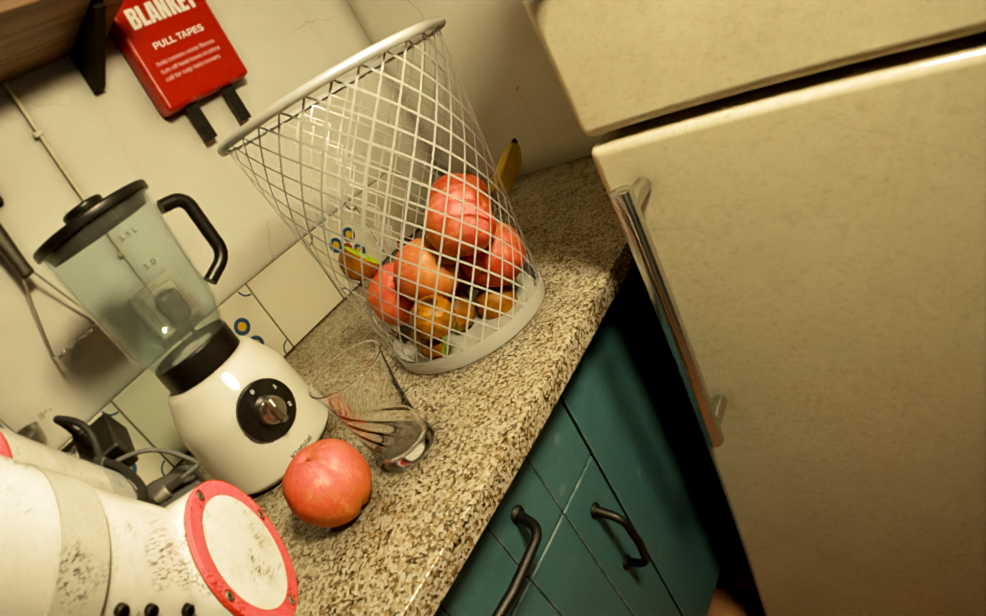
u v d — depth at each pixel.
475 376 0.598
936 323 0.444
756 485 0.711
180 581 0.194
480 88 1.117
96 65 0.671
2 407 0.608
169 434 0.785
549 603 0.573
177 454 0.394
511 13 0.976
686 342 0.541
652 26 0.415
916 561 0.648
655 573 0.783
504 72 1.066
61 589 0.140
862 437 0.569
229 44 0.869
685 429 0.904
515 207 1.031
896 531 0.632
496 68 1.069
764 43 0.381
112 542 0.168
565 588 0.598
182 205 0.589
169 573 0.189
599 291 0.627
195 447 0.564
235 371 0.569
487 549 0.504
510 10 0.973
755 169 0.449
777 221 0.468
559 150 1.124
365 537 0.460
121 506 0.188
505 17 0.987
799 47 0.370
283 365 0.626
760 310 0.536
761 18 0.371
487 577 0.500
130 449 0.417
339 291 1.063
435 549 0.412
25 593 0.129
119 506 0.186
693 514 0.914
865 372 0.516
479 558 0.494
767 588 0.872
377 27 1.135
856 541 0.683
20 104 0.633
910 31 0.323
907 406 0.513
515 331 0.629
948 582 0.642
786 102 0.402
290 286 0.978
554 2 0.440
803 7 0.351
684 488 0.887
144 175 0.789
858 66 0.378
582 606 0.623
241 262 0.915
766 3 0.362
